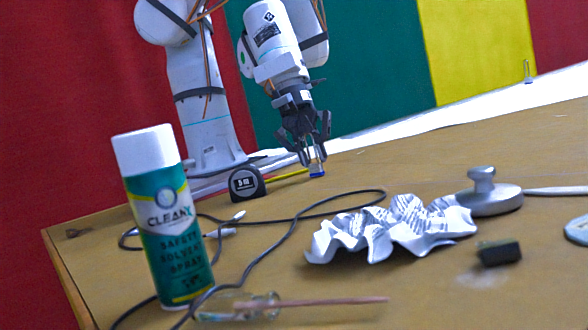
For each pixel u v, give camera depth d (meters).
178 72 1.183
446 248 0.506
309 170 1.067
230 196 0.999
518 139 0.953
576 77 1.764
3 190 2.090
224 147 1.216
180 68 1.180
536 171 0.706
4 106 2.084
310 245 0.620
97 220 1.196
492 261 0.434
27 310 2.142
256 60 1.154
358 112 2.987
